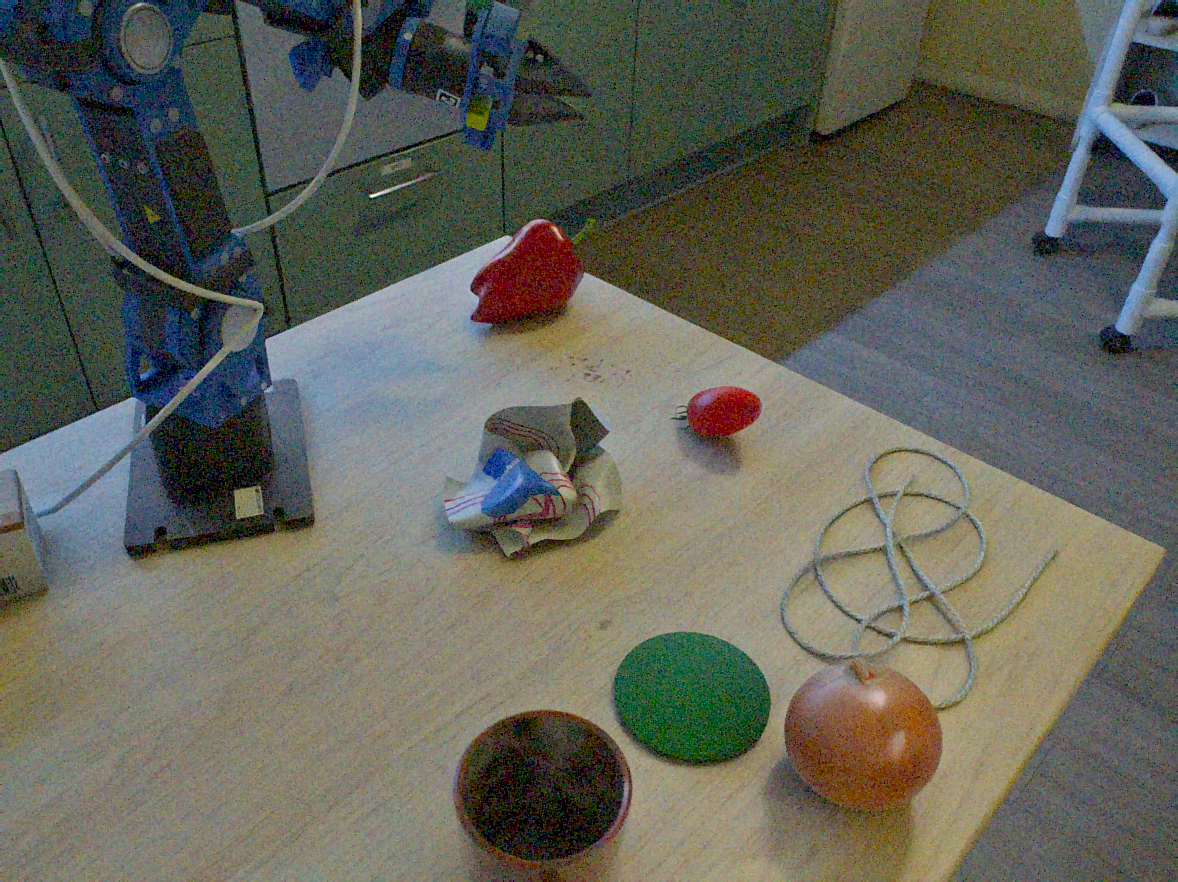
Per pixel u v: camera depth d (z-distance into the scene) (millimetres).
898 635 647
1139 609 1693
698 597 678
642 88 2528
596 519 736
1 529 625
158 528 703
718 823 546
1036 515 755
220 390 721
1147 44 3282
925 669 635
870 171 3142
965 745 591
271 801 548
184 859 520
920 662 639
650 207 2883
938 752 525
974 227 2846
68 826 533
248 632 642
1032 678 632
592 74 2368
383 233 2102
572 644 642
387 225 2101
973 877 1306
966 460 805
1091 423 2112
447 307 969
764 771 573
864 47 3182
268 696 603
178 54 588
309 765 566
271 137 1805
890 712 518
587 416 749
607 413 841
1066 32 3432
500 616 659
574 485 747
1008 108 3641
